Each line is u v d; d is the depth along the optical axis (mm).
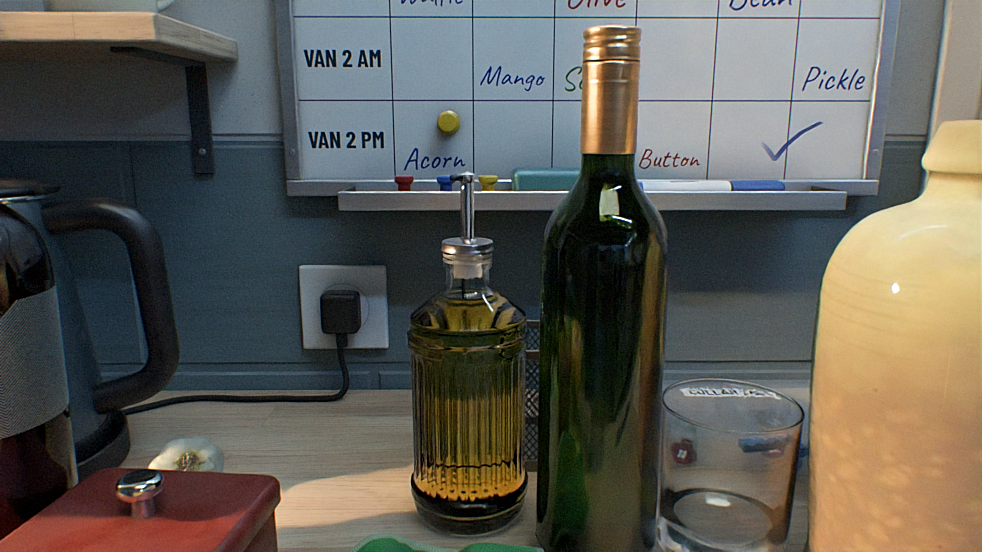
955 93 602
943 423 314
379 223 654
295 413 626
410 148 624
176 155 637
